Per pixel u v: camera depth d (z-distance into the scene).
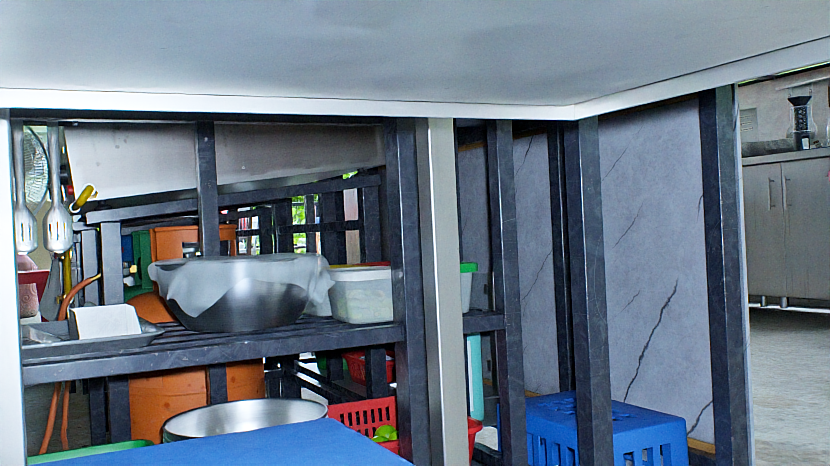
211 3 0.336
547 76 0.542
